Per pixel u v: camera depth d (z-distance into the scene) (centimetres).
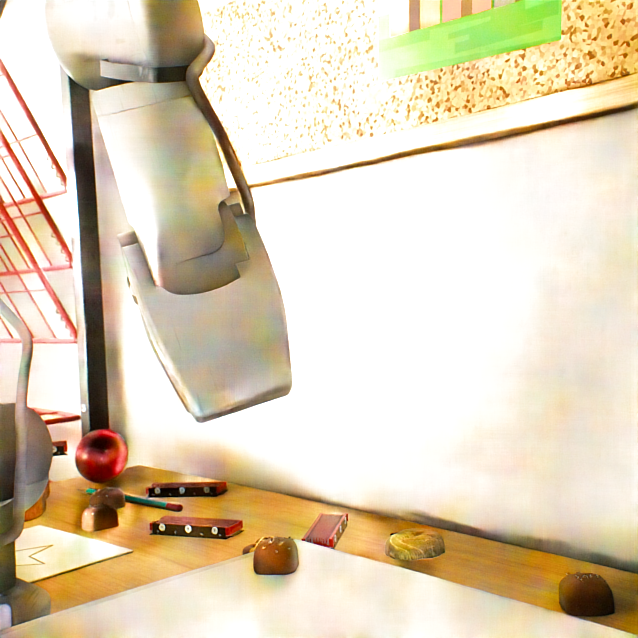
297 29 86.4
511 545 70.8
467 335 75.3
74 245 117.7
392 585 56.5
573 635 47.8
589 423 67.2
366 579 57.9
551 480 69.9
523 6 67.3
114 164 54.2
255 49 91.3
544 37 66.1
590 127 66.1
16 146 139.3
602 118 65.4
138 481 103.0
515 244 71.3
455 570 65.3
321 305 88.8
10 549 59.4
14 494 59.1
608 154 65.1
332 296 87.5
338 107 82.6
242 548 73.6
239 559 63.8
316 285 89.2
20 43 136.2
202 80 98.4
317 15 84.2
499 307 72.7
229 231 54.9
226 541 76.0
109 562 72.2
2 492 59.7
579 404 67.7
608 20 62.5
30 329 138.9
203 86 98.4
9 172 128.5
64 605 62.9
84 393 117.4
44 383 136.1
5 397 146.8
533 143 69.7
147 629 51.6
